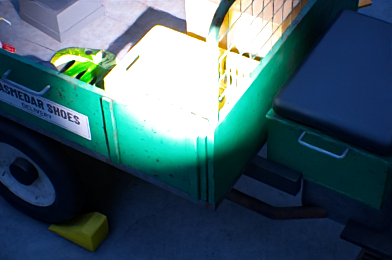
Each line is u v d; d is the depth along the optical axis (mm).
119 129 2478
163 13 3082
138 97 2561
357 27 2656
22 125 2847
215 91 2169
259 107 2508
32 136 2828
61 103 2550
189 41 2732
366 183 2479
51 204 3029
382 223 2742
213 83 2147
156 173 2526
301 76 2511
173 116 2543
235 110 2343
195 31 2823
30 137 2825
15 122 2853
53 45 2972
